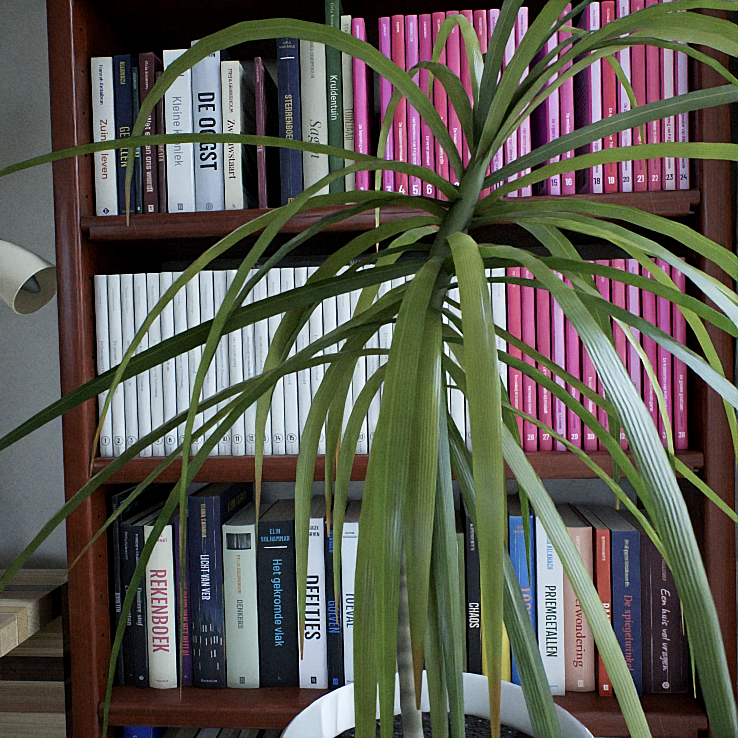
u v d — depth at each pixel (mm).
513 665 832
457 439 378
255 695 845
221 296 831
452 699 301
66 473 829
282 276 824
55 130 819
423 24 801
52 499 1116
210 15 916
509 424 531
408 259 832
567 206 418
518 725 490
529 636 325
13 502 1122
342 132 827
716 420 761
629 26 428
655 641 822
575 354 795
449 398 809
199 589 862
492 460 261
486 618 255
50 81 818
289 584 861
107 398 351
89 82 854
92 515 835
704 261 758
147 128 840
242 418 831
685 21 433
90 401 837
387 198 399
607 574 816
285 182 831
